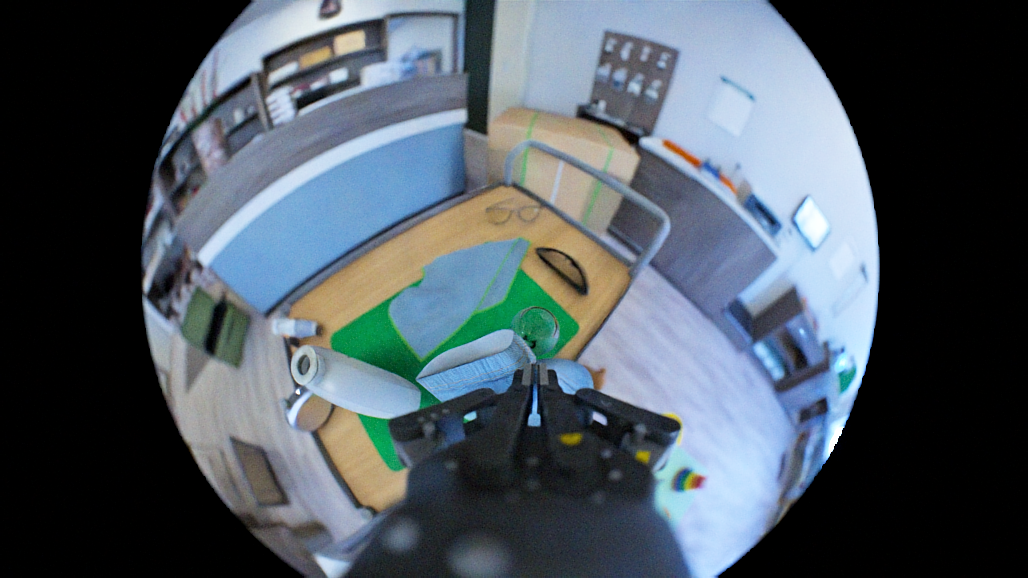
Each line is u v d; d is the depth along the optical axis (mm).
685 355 1103
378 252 437
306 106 644
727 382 928
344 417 222
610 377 1031
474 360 174
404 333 327
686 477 308
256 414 469
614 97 1360
